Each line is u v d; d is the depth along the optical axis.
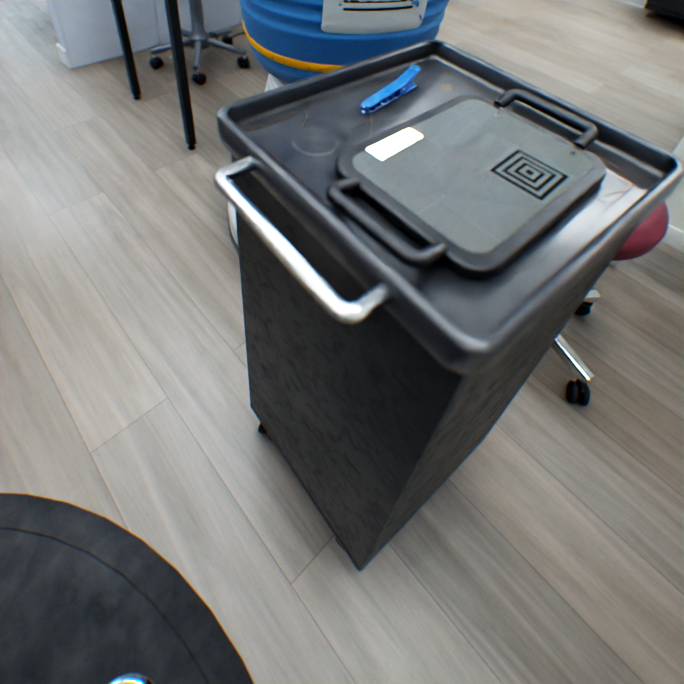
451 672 0.789
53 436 1.019
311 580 0.867
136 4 2.271
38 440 1.011
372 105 0.588
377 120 0.584
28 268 1.346
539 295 0.364
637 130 2.159
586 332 1.315
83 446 1.009
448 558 0.906
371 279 0.387
